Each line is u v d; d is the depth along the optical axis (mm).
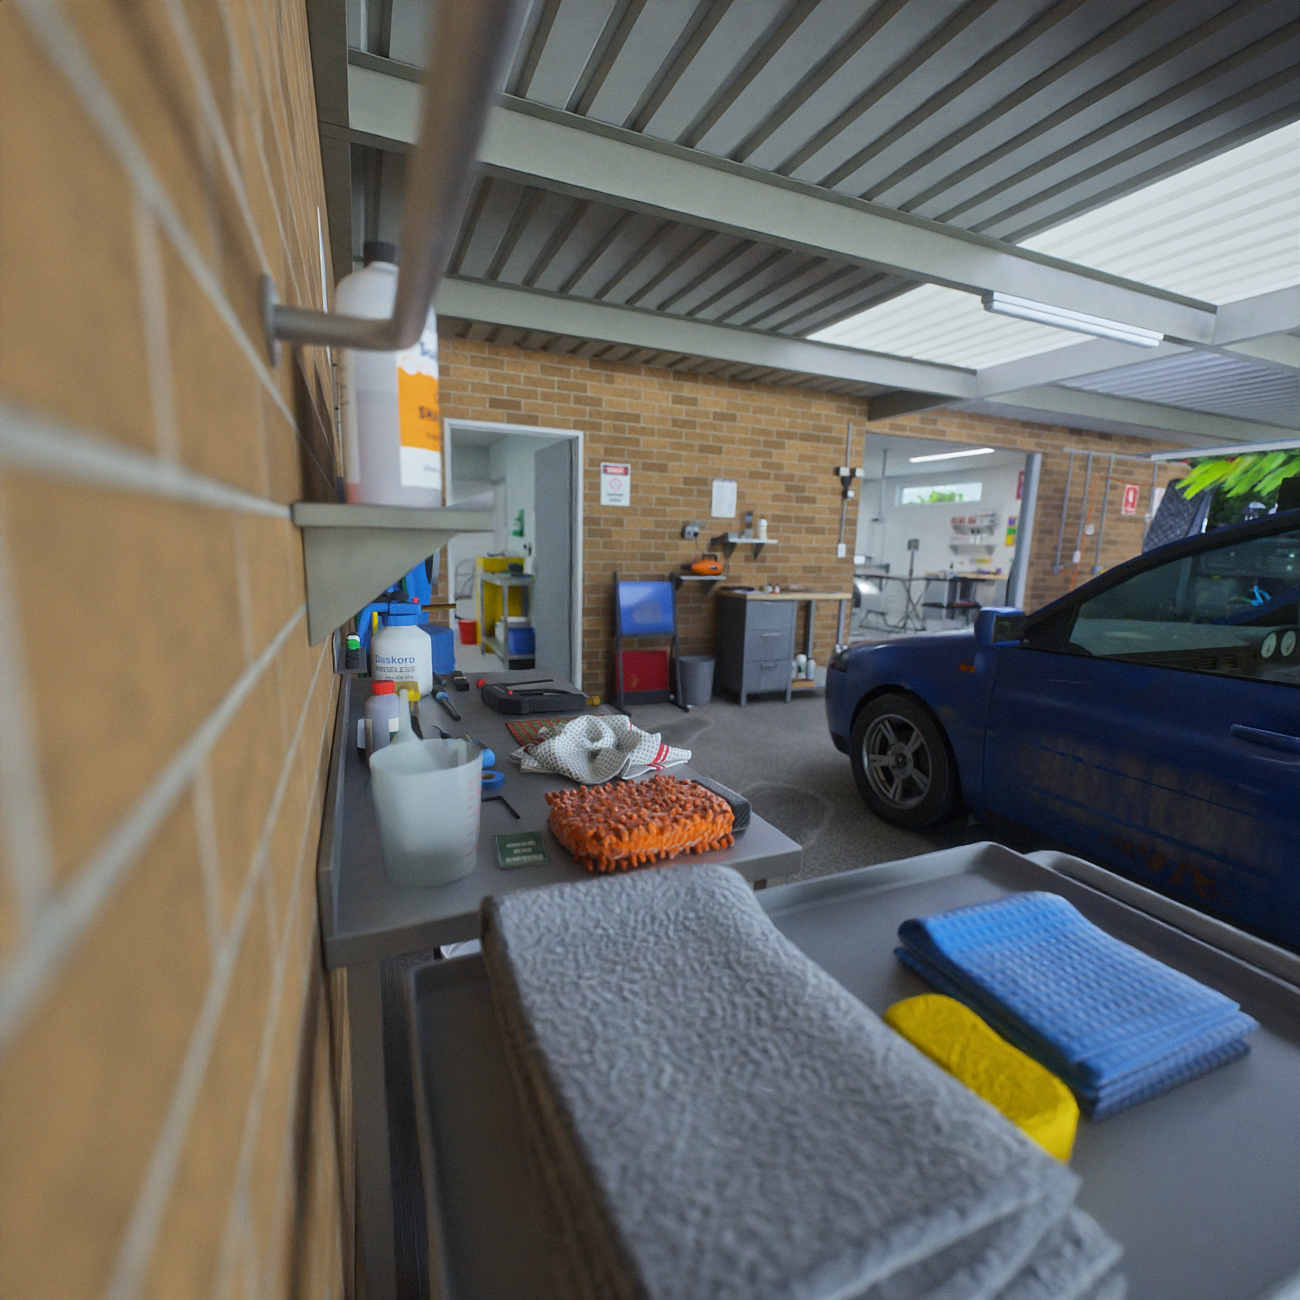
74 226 141
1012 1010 544
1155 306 3367
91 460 144
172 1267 169
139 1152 150
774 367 4166
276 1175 326
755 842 849
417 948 660
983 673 2585
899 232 2682
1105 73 1824
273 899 361
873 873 792
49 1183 110
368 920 654
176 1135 177
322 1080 578
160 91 215
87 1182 124
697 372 5135
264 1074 308
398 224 2830
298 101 973
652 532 5225
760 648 5251
